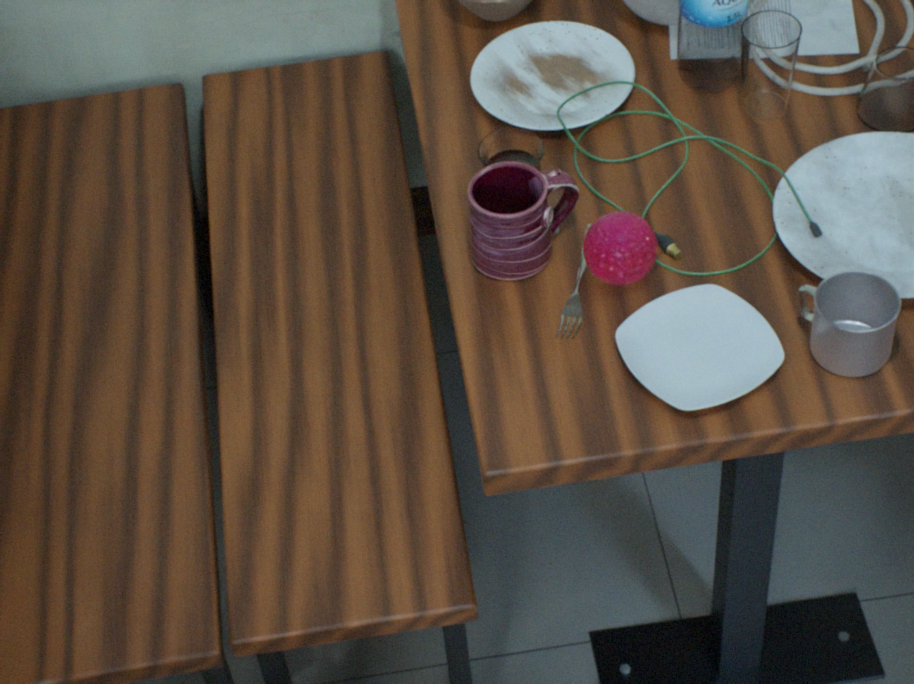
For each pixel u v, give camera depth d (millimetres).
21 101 2794
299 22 2749
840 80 2192
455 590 2083
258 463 2231
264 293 2428
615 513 2694
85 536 2175
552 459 1833
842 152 2077
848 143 2082
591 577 2620
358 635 2080
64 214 2561
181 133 2661
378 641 2573
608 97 2178
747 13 2290
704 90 2199
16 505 2215
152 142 2652
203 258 2909
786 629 2530
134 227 2533
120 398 2320
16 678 2049
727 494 2199
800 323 1933
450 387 2884
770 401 1864
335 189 2556
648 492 2716
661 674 2495
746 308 1932
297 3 2721
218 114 2684
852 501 2678
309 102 2688
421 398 2283
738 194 2073
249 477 2217
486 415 1878
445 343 2949
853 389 1867
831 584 2584
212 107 2696
